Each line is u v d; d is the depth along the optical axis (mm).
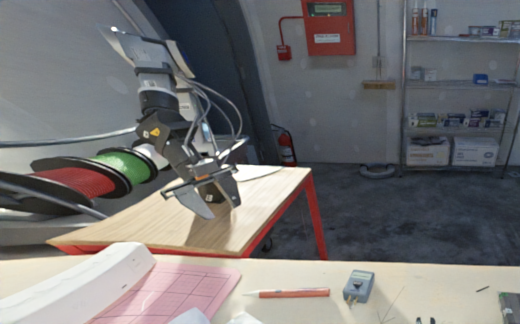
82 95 1237
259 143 2942
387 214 2264
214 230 686
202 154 742
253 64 2459
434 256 1838
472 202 2424
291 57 2503
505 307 468
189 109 710
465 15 2257
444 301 514
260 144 2949
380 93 2692
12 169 1095
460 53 2442
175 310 489
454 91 2649
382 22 2318
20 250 1115
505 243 1953
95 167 901
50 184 820
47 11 1253
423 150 2686
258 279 560
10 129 1104
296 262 602
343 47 2346
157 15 2269
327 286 544
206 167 506
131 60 596
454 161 2756
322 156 3133
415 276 563
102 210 974
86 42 1297
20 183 822
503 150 2995
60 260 616
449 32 2341
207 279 554
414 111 2783
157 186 1130
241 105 2648
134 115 1385
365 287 507
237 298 518
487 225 2134
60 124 1177
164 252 659
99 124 1261
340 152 3093
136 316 482
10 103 1117
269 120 2833
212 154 741
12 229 820
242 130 2808
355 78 2617
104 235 670
